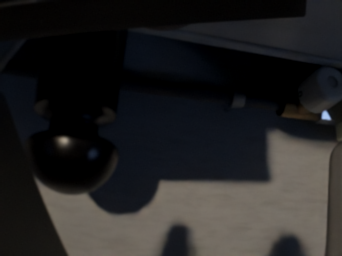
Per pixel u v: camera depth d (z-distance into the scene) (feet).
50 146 0.719
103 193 1.219
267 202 1.474
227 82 1.576
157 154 1.350
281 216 1.478
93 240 1.151
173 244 1.265
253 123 1.565
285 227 1.469
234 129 1.519
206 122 1.477
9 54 1.028
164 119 1.406
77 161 0.737
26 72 1.121
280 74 1.705
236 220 1.395
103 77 0.827
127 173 1.279
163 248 1.245
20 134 1.151
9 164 0.243
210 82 1.542
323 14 1.198
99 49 0.834
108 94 0.832
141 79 1.296
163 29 0.841
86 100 0.787
